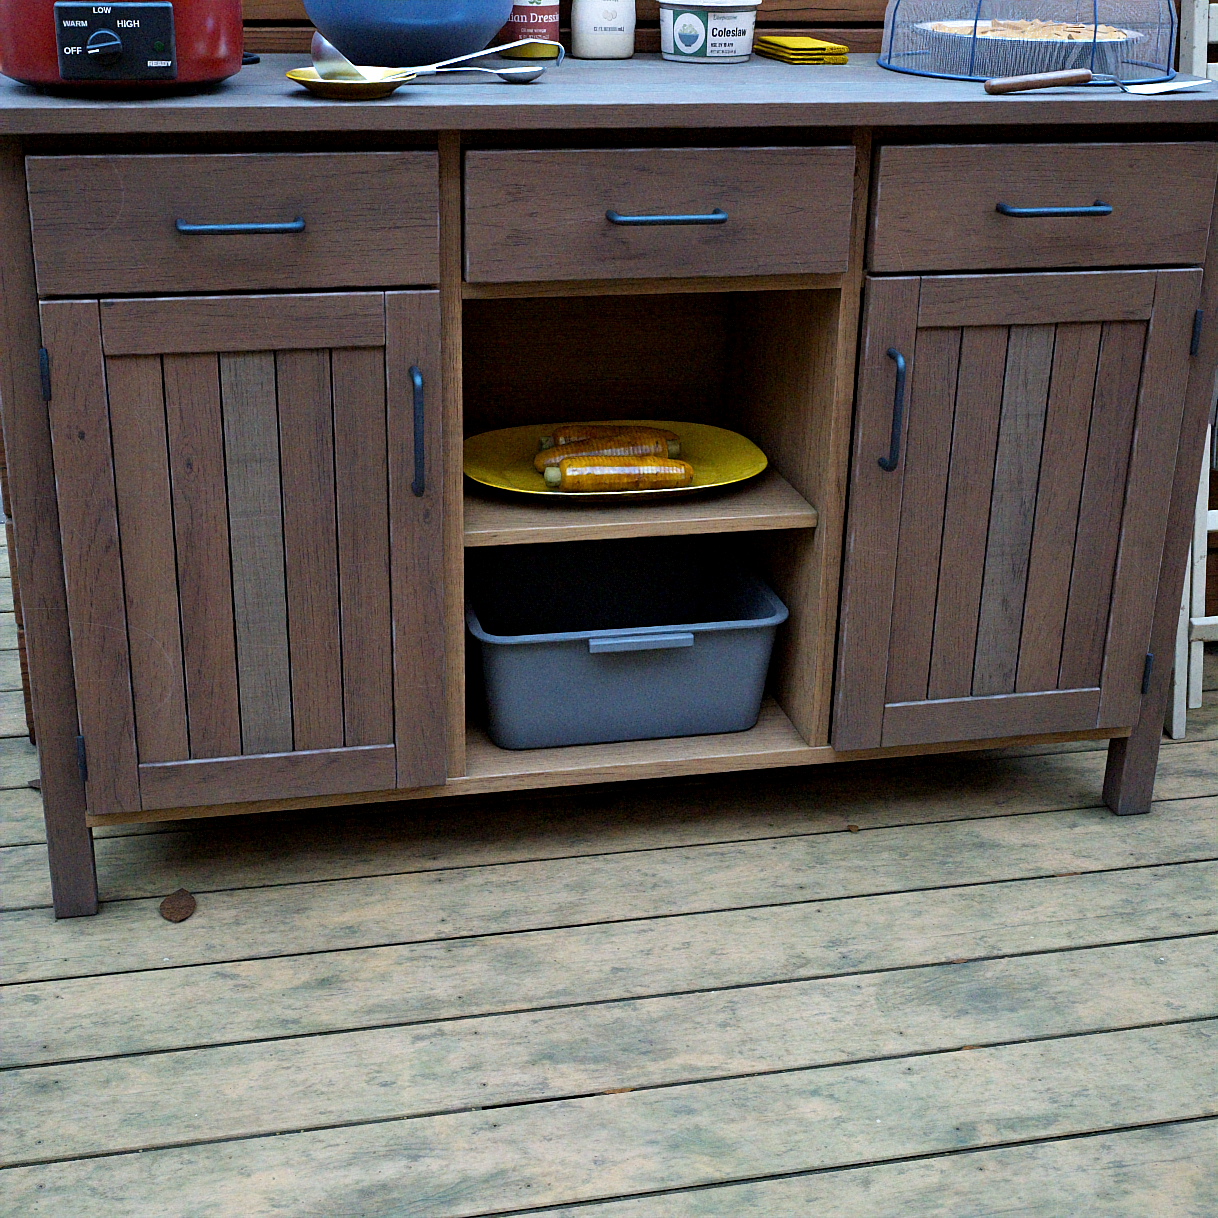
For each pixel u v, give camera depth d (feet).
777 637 7.317
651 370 7.722
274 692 6.385
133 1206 5.212
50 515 6.029
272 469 6.086
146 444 5.962
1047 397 6.639
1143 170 6.358
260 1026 6.016
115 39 5.432
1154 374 6.665
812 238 6.185
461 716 6.642
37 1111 5.593
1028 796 7.607
